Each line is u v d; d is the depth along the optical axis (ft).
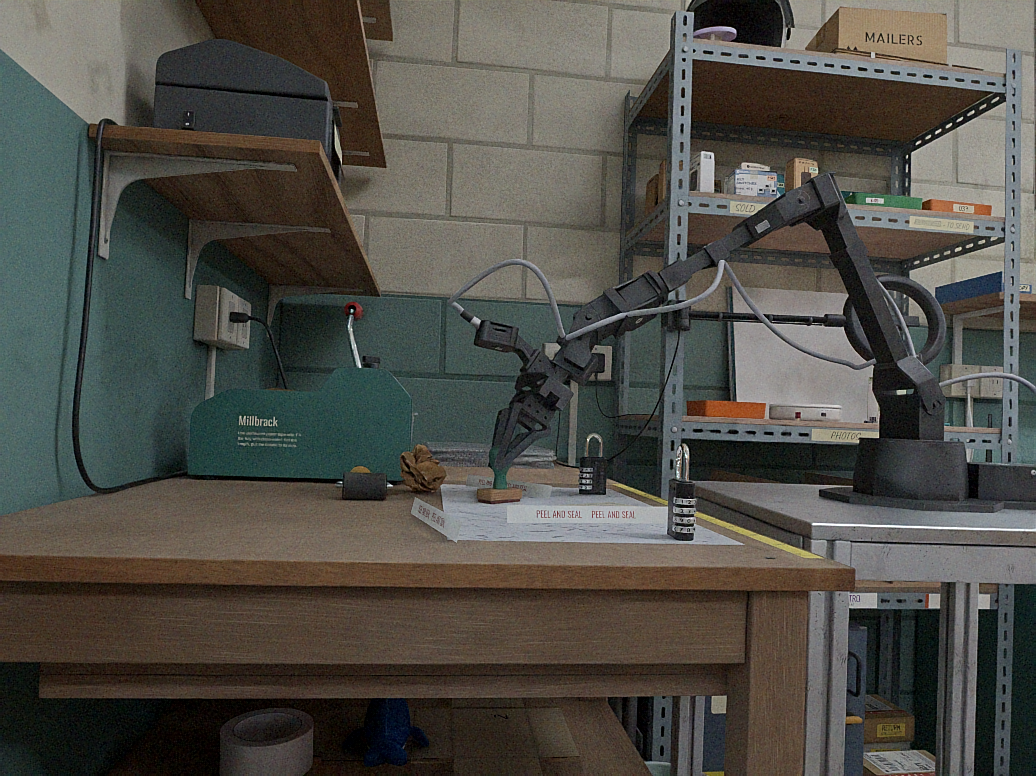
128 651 1.630
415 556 1.710
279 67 2.872
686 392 6.224
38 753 2.366
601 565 1.699
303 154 2.630
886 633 6.382
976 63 6.643
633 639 1.769
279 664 1.801
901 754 5.437
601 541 2.014
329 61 4.091
